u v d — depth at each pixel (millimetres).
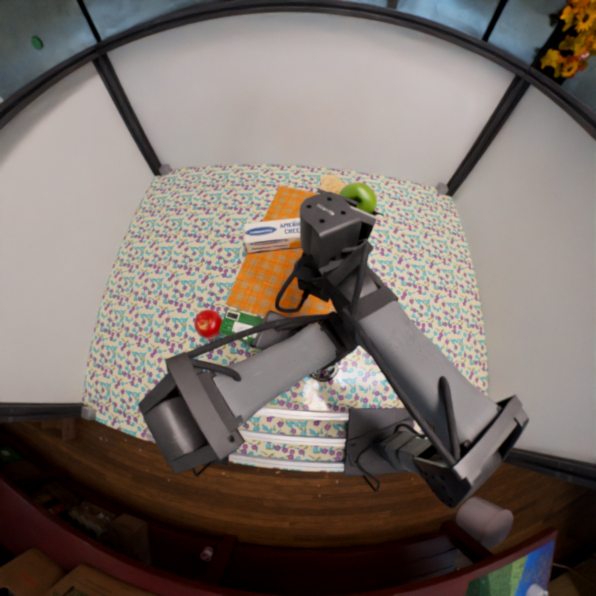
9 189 245
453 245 725
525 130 344
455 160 666
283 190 792
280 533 1045
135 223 761
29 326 359
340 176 823
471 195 677
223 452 153
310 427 542
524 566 317
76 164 429
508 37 247
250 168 840
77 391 523
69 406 451
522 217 441
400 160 742
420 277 680
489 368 568
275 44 387
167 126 645
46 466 975
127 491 1084
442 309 644
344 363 596
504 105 362
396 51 357
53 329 445
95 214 568
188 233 735
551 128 258
